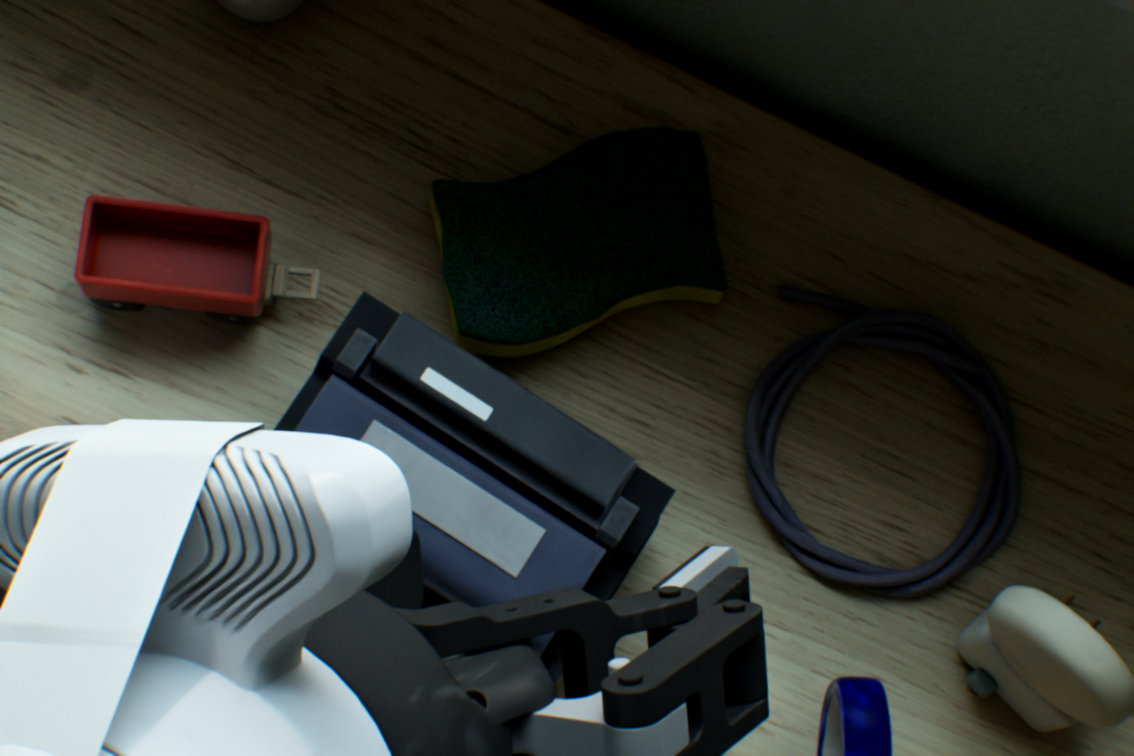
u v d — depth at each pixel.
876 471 0.870
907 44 0.829
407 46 0.894
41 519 0.396
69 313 0.859
